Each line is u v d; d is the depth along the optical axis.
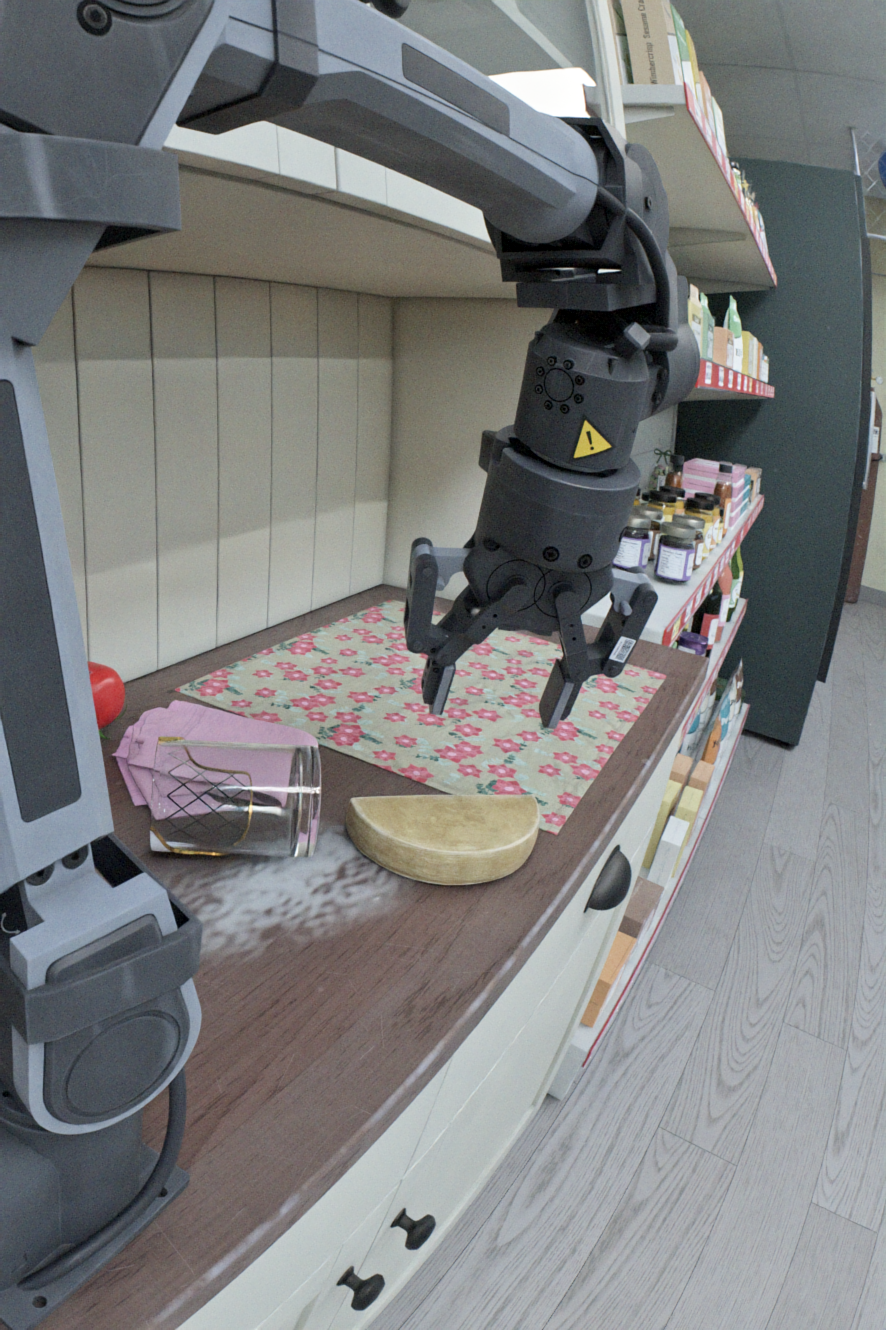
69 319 0.653
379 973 0.405
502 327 0.829
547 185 0.225
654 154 0.837
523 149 0.211
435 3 0.483
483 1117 0.674
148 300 0.698
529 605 0.371
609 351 0.277
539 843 0.493
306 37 0.163
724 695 1.795
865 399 1.539
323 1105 0.330
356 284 0.791
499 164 0.214
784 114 2.086
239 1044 0.373
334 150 0.338
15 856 0.204
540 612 0.371
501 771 0.586
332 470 0.938
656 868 1.315
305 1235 0.362
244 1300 0.343
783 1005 1.150
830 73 1.483
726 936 1.384
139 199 0.141
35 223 0.144
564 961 0.618
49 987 0.200
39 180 0.132
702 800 1.477
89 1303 0.254
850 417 1.603
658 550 1.071
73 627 0.195
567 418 0.295
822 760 1.949
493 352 0.850
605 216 0.239
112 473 0.728
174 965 0.216
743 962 1.297
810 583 1.869
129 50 0.131
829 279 1.508
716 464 1.485
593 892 0.595
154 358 0.721
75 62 0.128
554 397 0.295
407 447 0.991
